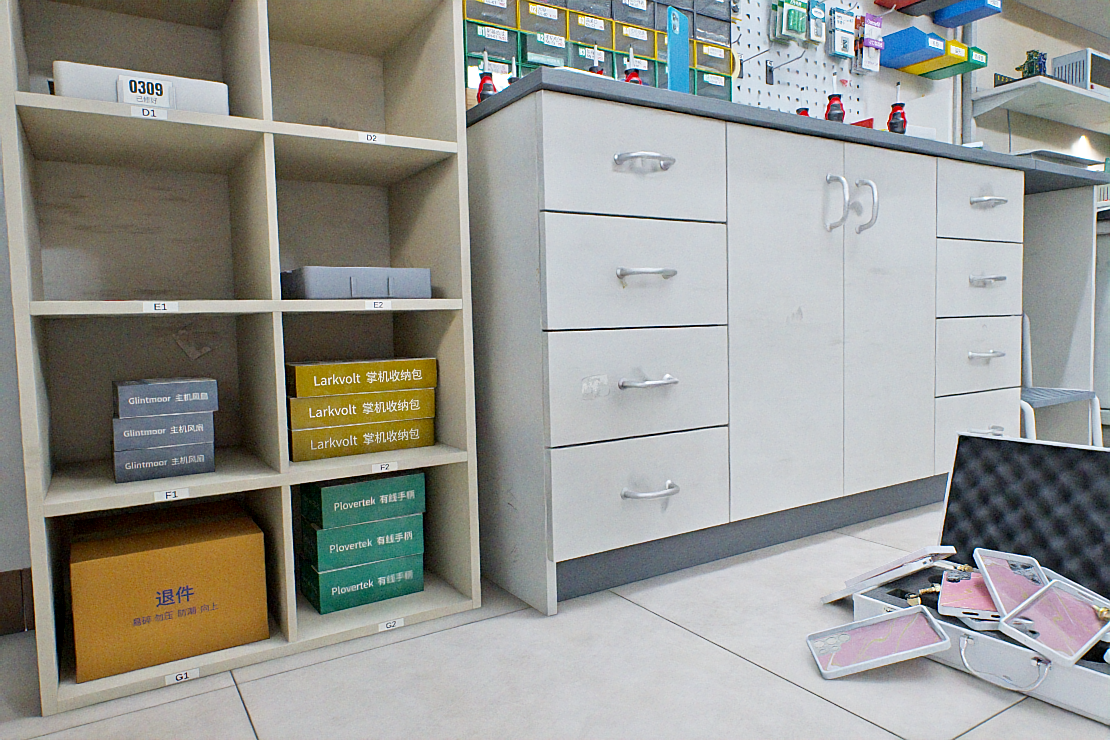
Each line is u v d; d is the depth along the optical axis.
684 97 1.239
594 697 0.927
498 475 1.304
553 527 1.160
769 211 1.388
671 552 1.371
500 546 1.313
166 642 1.013
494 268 1.274
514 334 1.226
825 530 1.606
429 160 1.223
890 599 1.074
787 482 1.447
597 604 1.228
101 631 0.972
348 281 1.115
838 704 0.896
